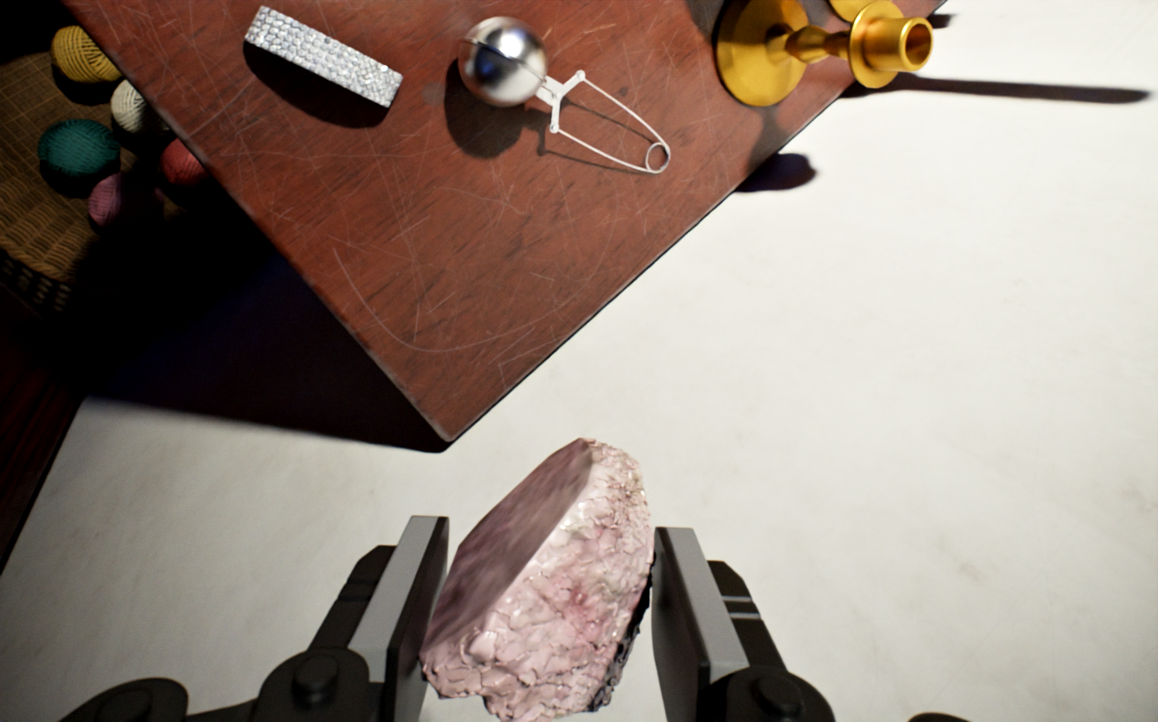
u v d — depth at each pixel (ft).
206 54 0.973
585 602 0.311
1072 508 0.736
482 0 1.166
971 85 1.503
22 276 2.857
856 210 1.336
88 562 1.639
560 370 1.370
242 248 3.268
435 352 1.226
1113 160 1.121
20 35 2.723
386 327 1.173
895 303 1.093
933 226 1.196
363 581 0.323
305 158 1.063
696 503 0.966
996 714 0.629
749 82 1.456
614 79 1.326
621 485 0.341
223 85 0.990
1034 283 0.997
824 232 1.328
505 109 1.220
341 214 1.104
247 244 3.277
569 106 1.285
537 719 0.305
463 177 1.200
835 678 0.713
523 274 1.293
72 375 2.594
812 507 0.878
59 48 2.599
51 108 2.810
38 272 2.882
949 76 1.578
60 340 2.687
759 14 1.428
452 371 1.250
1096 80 1.311
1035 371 0.885
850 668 0.713
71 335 2.754
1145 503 0.708
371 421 1.550
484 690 0.285
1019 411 0.852
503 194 1.245
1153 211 1.001
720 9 1.431
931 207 1.239
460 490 1.221
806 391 1.035
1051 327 0.926
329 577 1.199
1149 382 0.806
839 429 0.953
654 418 1.139
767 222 1.447
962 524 0.776
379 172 1.124
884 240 1.227
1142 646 0.619
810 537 0.848
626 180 1.379
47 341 2.601
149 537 1.599
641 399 1.191
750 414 1.050
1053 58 1.438
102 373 2.854
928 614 0.720
